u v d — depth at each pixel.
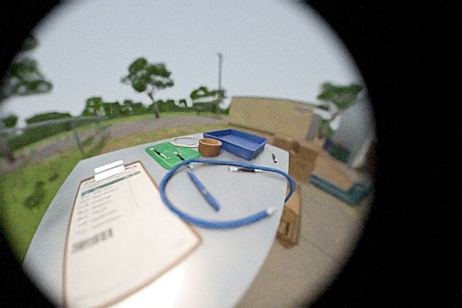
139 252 0.089
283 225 0.525
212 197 0.171
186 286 0.058
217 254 0.091
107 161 0.324
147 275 0.065
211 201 0.168
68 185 0.180
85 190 0.175
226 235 0.114
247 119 6.205
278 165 0.283
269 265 0.356
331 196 0.597
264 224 0.116
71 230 0.084
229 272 0.067
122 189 0.197
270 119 4.748
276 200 0.154
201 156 0.360
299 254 0.308
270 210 0.123
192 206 0.170
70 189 0.170
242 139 0.580
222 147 0.421
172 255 0.090
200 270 0.074
